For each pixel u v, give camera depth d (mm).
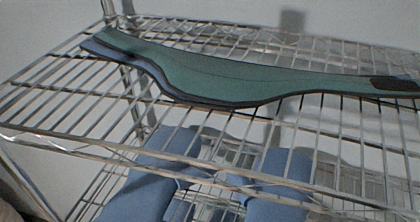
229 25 499
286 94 322
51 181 1312
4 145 392
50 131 308
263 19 499
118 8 556
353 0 431
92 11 576
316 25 480
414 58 430
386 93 331
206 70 353
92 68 705
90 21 596
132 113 737
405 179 693
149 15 552
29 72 776
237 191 291
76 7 578
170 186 620
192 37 568
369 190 765
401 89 334
